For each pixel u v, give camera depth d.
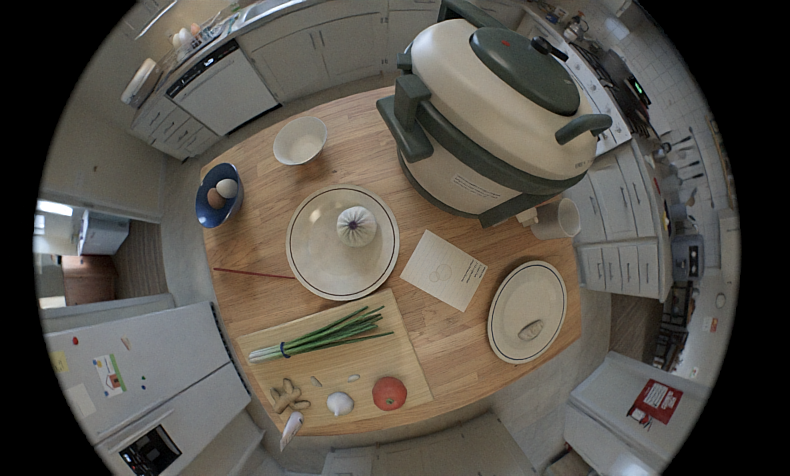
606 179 0.765
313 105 1.343
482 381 0.377
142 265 1.289
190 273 1.291
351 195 0.375
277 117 1.340
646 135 0.396
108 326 0.268
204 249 1.299
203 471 0.372
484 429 1.022
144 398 0.311
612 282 0.877
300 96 1.329
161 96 0.479
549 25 0.443
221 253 0.386
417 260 0.385
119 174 0.638
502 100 0.131
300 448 1.234
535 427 1.239
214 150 1.332
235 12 0.409
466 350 0.381
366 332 0.360
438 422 1.254
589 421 0.809
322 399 0.354
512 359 0.360
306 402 0.345
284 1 0.522
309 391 0.355
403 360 0.358
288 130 0.349
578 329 0.381
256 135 0.397
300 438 1.240
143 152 0.929
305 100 1.346
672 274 0.380
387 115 0.208
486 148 0.165
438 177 0.270
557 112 0.129
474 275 0.385
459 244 0.388
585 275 1.186
